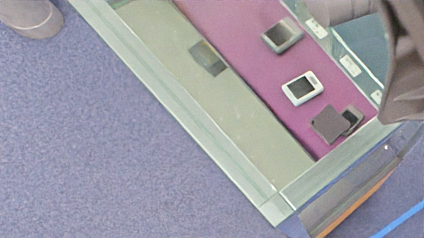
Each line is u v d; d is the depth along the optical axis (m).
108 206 1.077
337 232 1.254
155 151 1.148
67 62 1.135
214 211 1.157
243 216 1.179
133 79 1.179
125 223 1.080
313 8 0.291
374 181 0.847
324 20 0.296
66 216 1.042
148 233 1.091
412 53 0.157
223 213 1.164
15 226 1.003
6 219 1.001
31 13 1.051
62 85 1.116
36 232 1.014
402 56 0.149
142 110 1.165
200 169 1.174
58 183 1.055
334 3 0.283
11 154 1.039
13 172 1.030
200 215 1.143
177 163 1.159
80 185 1.069
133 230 1.082
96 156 1.099
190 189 1.152
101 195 1.079
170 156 1.158
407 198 1.358
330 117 0.286
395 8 0.120
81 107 1.117
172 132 1.176
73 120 1.103
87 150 1.095
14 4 1.001
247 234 1.170
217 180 1.181
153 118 1.169
